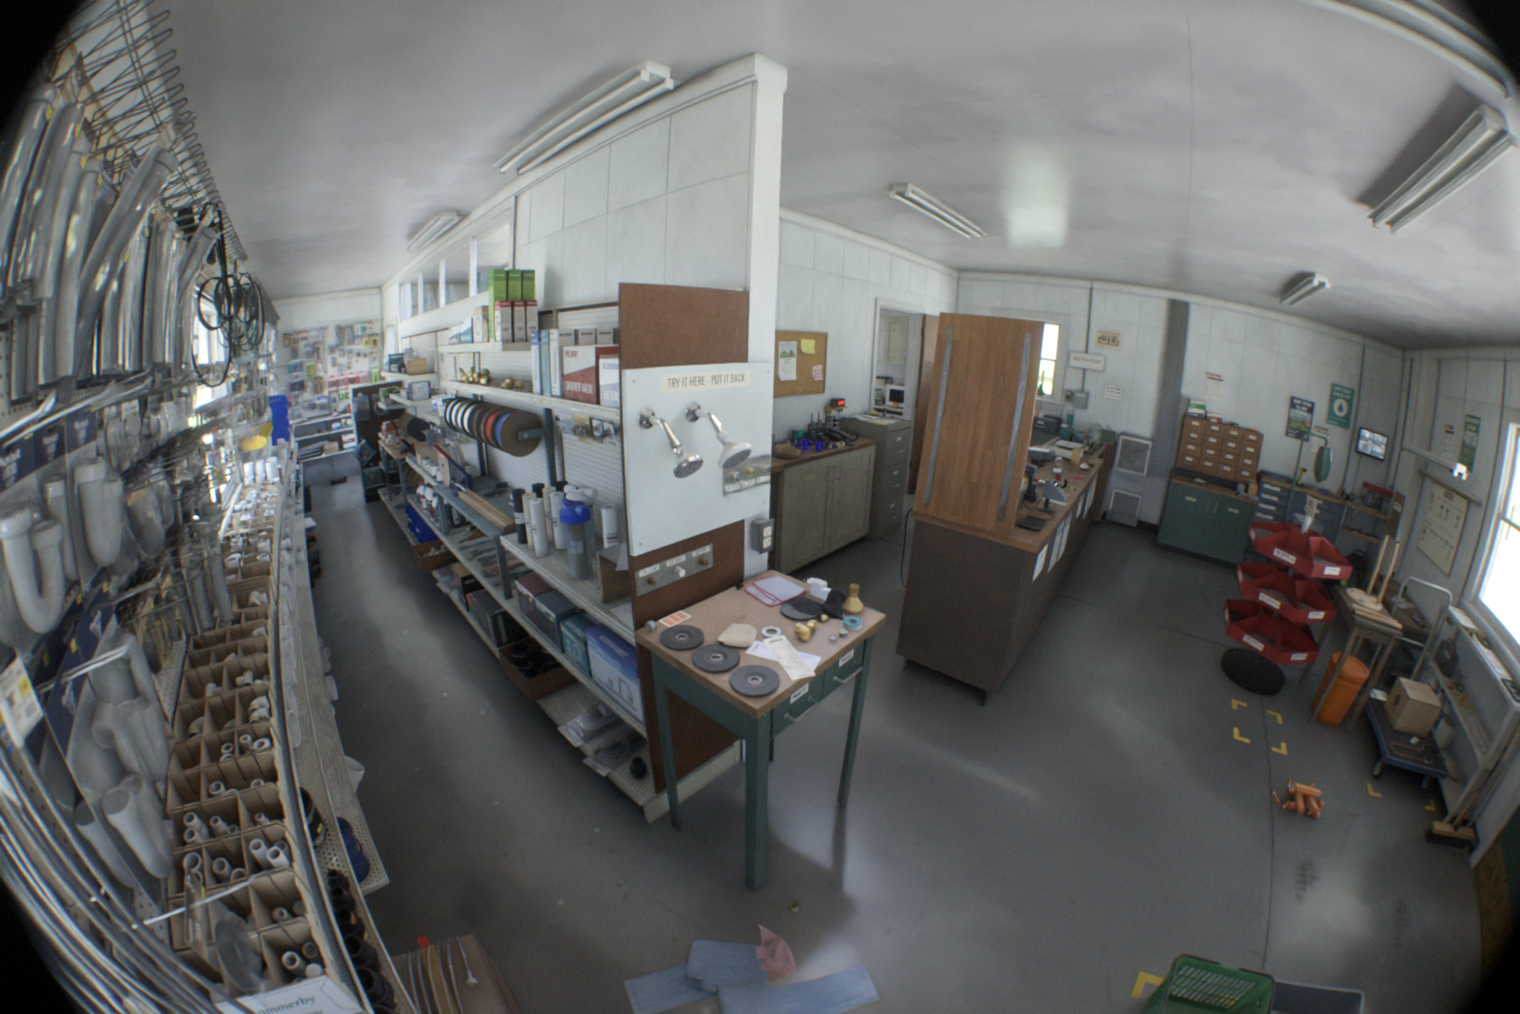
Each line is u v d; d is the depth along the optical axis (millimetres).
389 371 4457
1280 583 2203
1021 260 4486
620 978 1136
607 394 1606
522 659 2279
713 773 1990
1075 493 2939
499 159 2023
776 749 2198
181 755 509
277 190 1512
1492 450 1067
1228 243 2186
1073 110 1318
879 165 2333
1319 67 454
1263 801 1505
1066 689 2547
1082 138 1528
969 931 1305
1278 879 1093
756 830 1379
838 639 1471
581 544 1935
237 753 584
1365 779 1320
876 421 4423
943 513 2386
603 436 1987
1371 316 2149
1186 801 1656
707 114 1445
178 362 762
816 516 3853
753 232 1463
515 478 2987
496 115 1516
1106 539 4738
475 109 1419
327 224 2346
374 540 4062
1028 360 2025
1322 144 761
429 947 898
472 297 3096
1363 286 1704
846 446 3968
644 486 1383
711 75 1373
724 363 1519
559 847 1592
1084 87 1136
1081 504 3379
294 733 975
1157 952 1037
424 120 1391
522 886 1398
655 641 1424
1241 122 931
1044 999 1003
